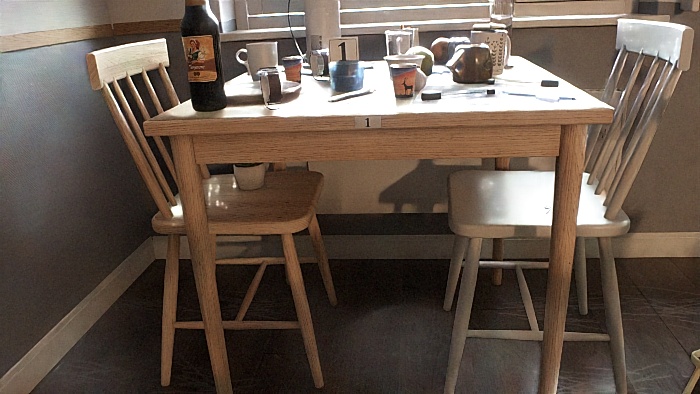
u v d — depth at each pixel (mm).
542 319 1609
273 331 1629
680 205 1866
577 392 1305
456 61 1130
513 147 943
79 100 1670
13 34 1366
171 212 1299
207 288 1097
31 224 1445
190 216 1040
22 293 1404
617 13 1813
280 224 1234
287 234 1286
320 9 1405
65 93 1599
